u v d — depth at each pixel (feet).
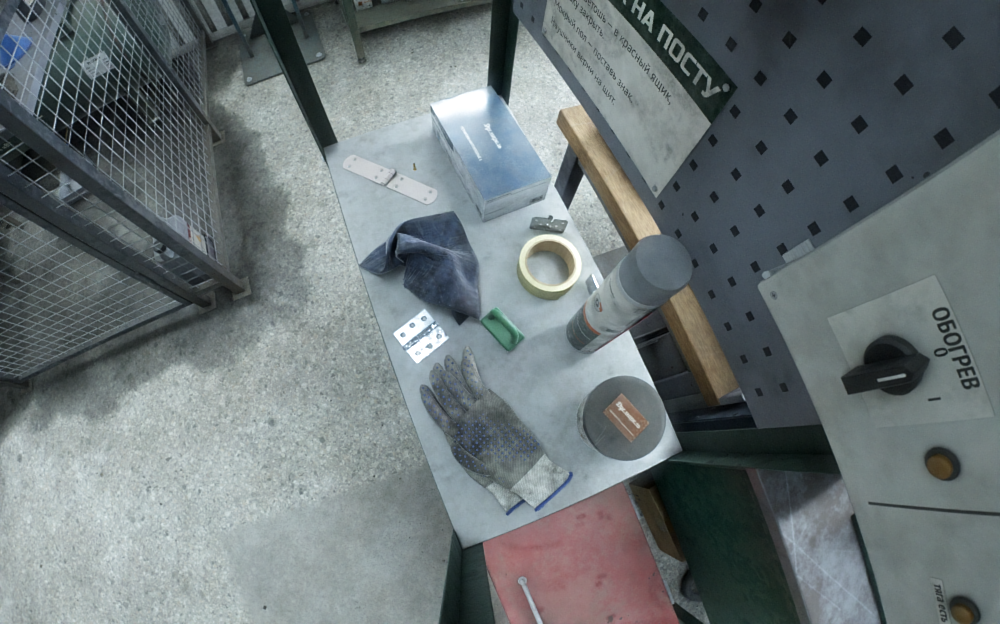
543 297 2.146
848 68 0.600
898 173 0.591
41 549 3.848
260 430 4.449
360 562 4.089
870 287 0.576
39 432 4.286
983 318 0.391
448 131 2.187
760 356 1.179
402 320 2.124
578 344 2.008
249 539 4.103
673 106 1.135
